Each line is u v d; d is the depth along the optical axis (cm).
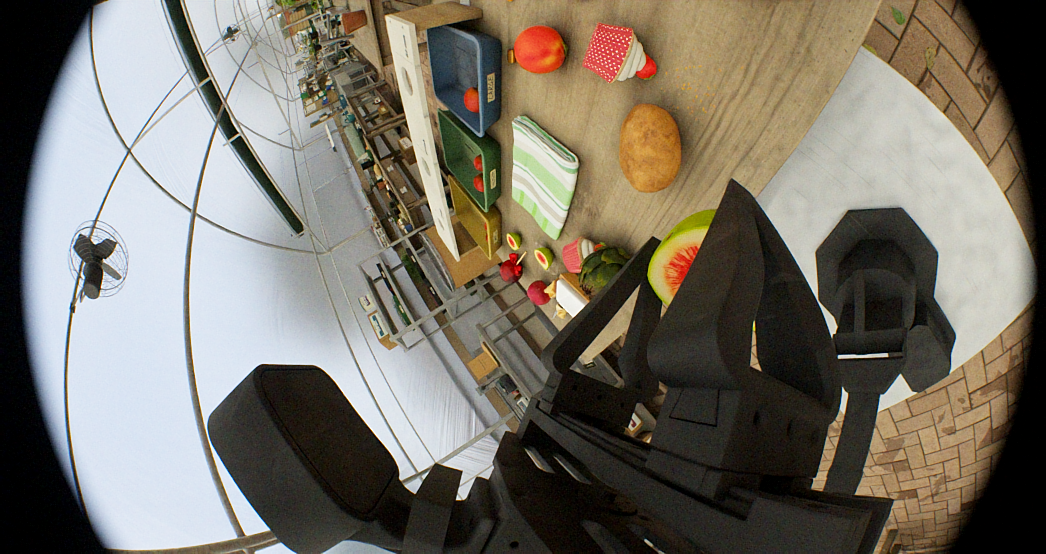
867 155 18.6
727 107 23.1
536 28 31.6
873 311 18.5
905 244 16.7
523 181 63.6
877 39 24.4
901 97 10.8
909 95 9.7
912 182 13.8
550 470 9.6
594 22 29.0
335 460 5.3
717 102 23.7
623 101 33.6
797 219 31.8
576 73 36.8
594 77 34.8
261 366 5.1
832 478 14.7
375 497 5.5
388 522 5.1
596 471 6.1
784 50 14.9
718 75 21.8
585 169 47.3
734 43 18.4
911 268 15.6
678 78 25.7
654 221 40.7
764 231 7.0
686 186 32.9
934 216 11.8
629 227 45.9
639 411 220.9
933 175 10.5
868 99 15.1
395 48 47.2
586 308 13.3
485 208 79.0
